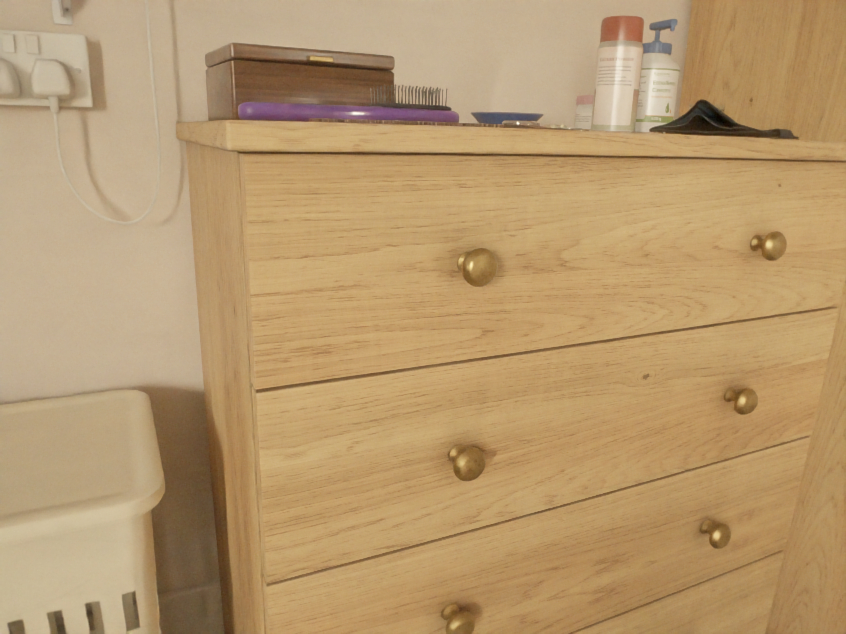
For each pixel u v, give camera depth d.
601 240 0.630
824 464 0.993
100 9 0.780
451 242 0.559
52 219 0.819
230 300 0.588
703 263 0.701
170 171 0.865
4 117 0.767
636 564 0.794
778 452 0.864
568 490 0.705
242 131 0.449
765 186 0.712
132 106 0.824
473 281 0.544
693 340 0.728
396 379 0.572
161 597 1.012
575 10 1.064
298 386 0.534
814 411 0.876
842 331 0.949
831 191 0.766
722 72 1.096
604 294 0.651
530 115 0.896
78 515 0.583
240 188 0.490
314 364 0.534
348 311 0.534
